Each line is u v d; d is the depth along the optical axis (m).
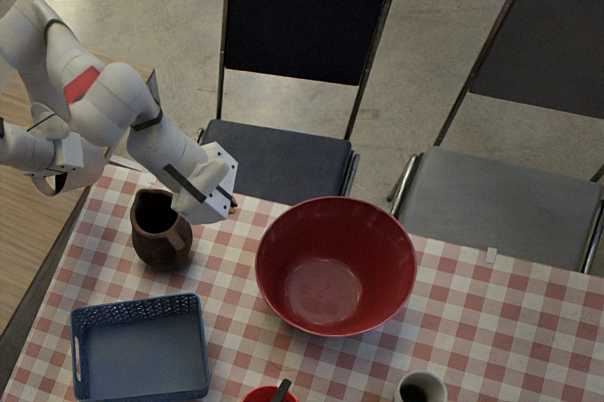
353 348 1.186
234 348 1.239
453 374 1.132
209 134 1.719
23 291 1.472
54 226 1.506
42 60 0.976
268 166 1.649
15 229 1.529
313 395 1.177
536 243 1.435
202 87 2.310
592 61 1.271
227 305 1.269
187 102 2.305
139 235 1.181
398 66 2.152
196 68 2.341
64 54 0.817
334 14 1.387
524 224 1.454
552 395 1.086
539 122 1.980
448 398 1.122
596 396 1.070
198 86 2.315
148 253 1.235
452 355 1.142
